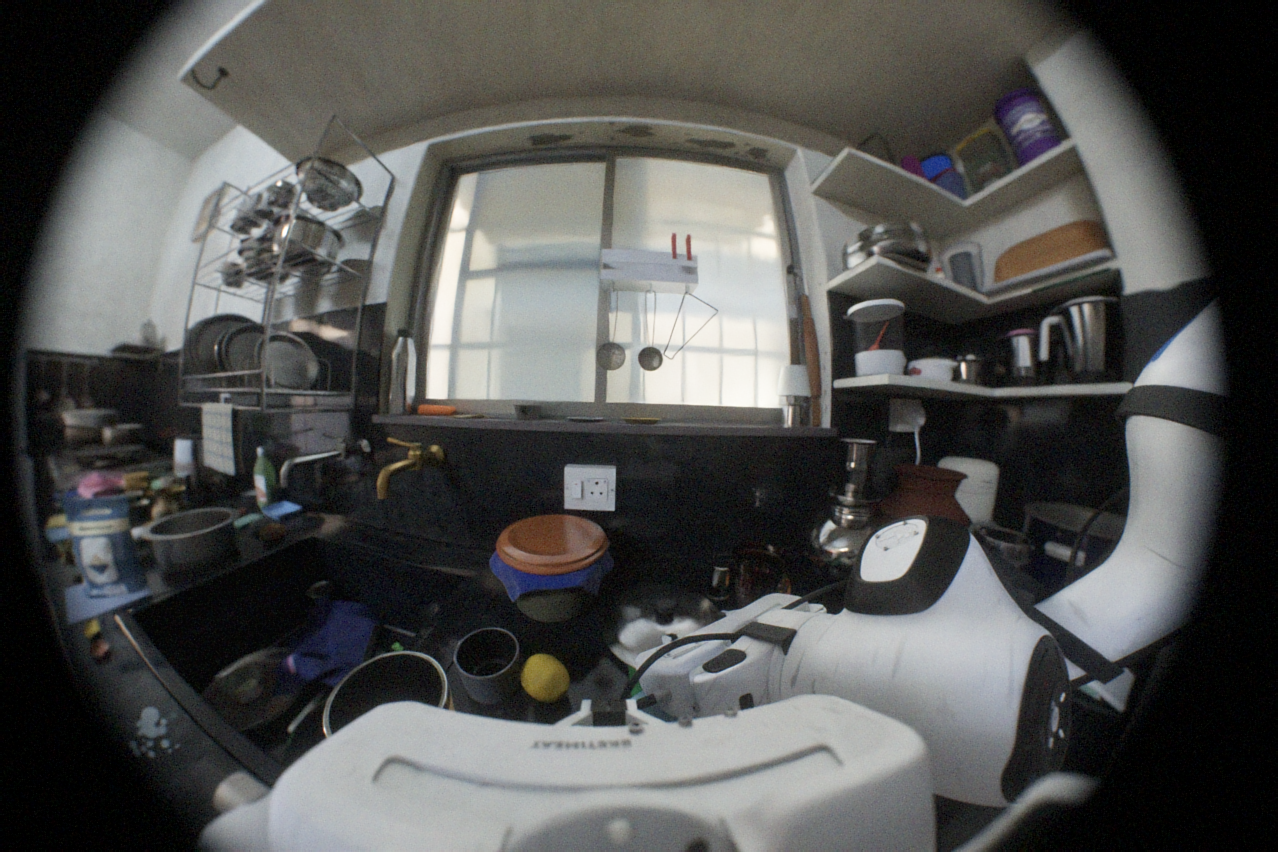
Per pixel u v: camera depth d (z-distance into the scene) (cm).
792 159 59.9
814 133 55.7
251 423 55.7
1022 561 19.4
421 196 59.7
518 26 33.2
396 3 20.7
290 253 36.9
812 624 13.4
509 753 5.3
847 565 36.2
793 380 58.3
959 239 49.1
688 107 55.4
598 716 9.4
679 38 37.2
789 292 66.2
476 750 5.1
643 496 57.0
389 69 35.3
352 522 56.7
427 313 68.0
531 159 66.9
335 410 49.8
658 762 5.2
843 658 9.5
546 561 34.4
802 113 51.4
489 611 37.3
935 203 43.2
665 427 55.8
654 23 34.0
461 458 56.7
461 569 48.1
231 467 31.0
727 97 52.2
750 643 15.2
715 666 14.2
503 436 56.5
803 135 55.7
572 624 36.8
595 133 60.1
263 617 28.5
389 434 56.3
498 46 37.4
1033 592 7.6
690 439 56.9
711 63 42.7
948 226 48.4
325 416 56.0
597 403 66.4
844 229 56.4
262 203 35.7
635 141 62.9
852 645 9.7
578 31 36.1
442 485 56.6
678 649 20.8
